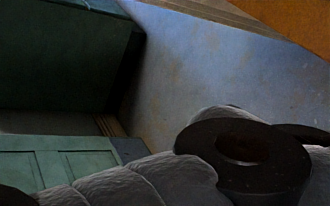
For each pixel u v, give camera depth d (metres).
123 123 2.105
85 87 1.952
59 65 1.804
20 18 1.584
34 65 1.742
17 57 1.680
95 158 1.613
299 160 0.053
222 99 1.436
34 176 1.385
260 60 1.287
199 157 0.052
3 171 1.340
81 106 2.014
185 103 1.631
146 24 1.956
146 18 1.960
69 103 1.965
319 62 1.097
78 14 1.696
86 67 1.883
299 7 0.154
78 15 1.699
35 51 1.703
